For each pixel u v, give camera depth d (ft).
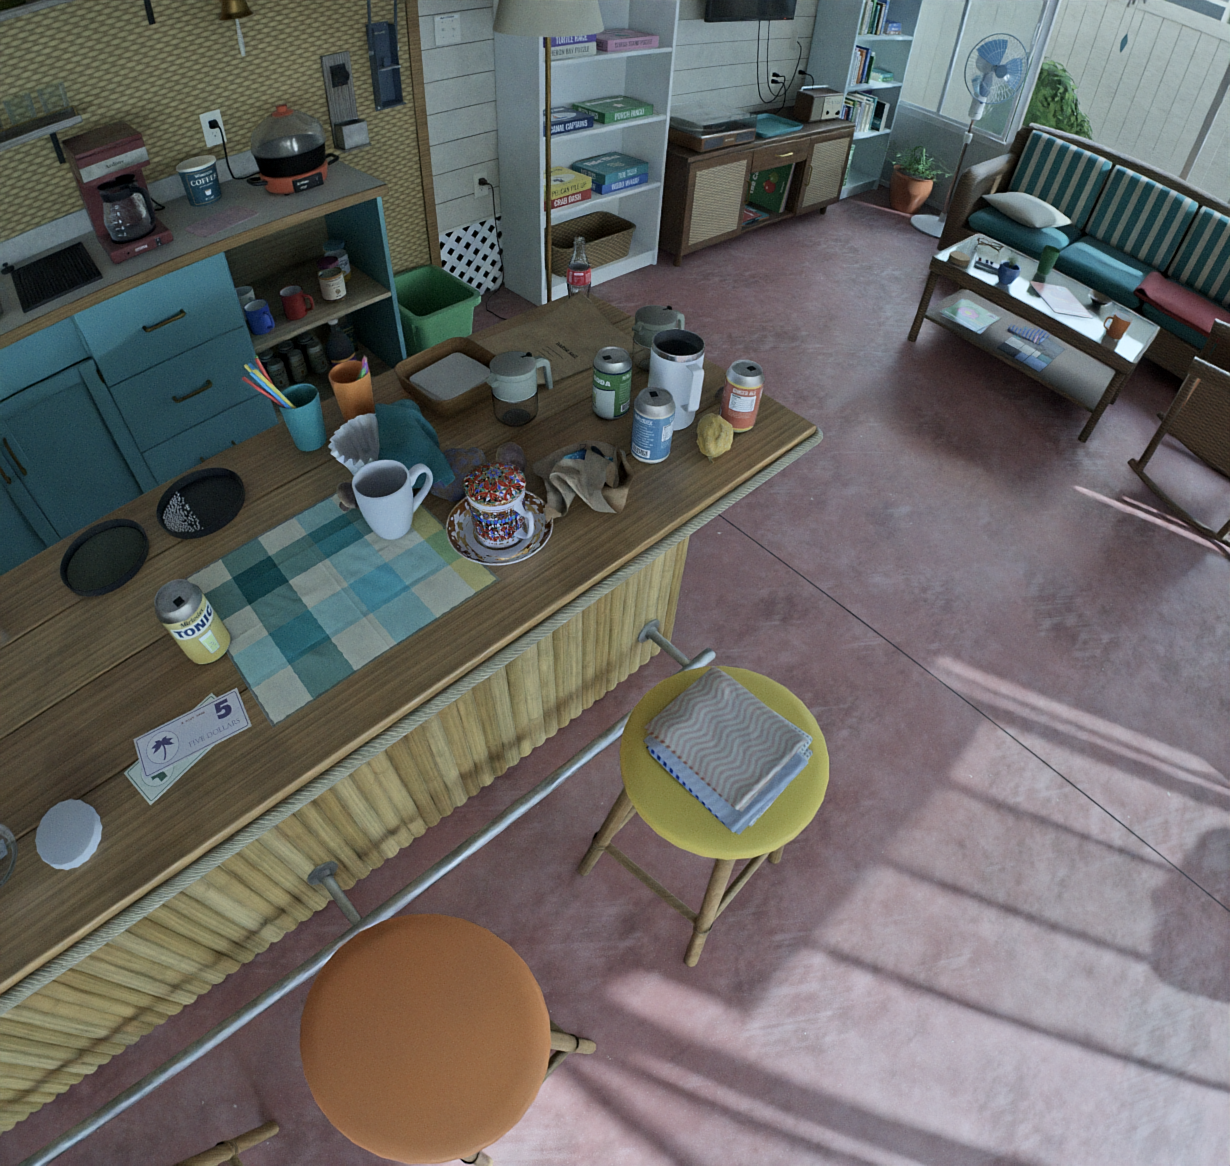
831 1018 4.644
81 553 3.264
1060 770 6.025
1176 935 4.950
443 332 9.000
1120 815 5.716
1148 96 14.025
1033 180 11.793
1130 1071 4.248
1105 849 5.503
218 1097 3.954
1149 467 9.164
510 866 5.322
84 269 5.483
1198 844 5.497
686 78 10.793
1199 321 9.643
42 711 2.691
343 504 3.532
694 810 3.521
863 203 14.683
